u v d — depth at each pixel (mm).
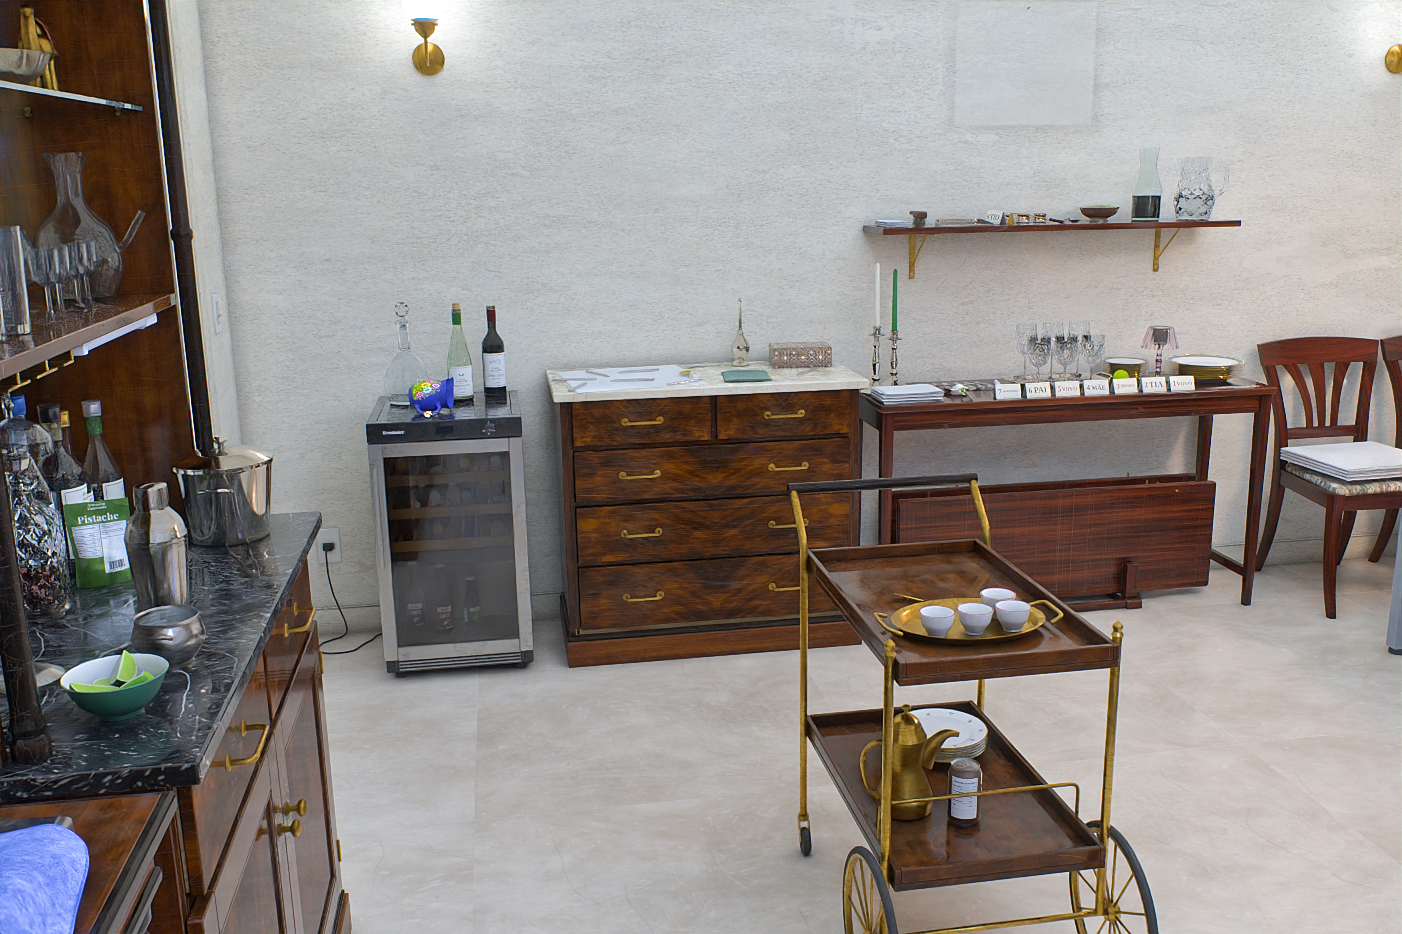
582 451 4327
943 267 4474
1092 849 2324
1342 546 4889
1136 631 4289
